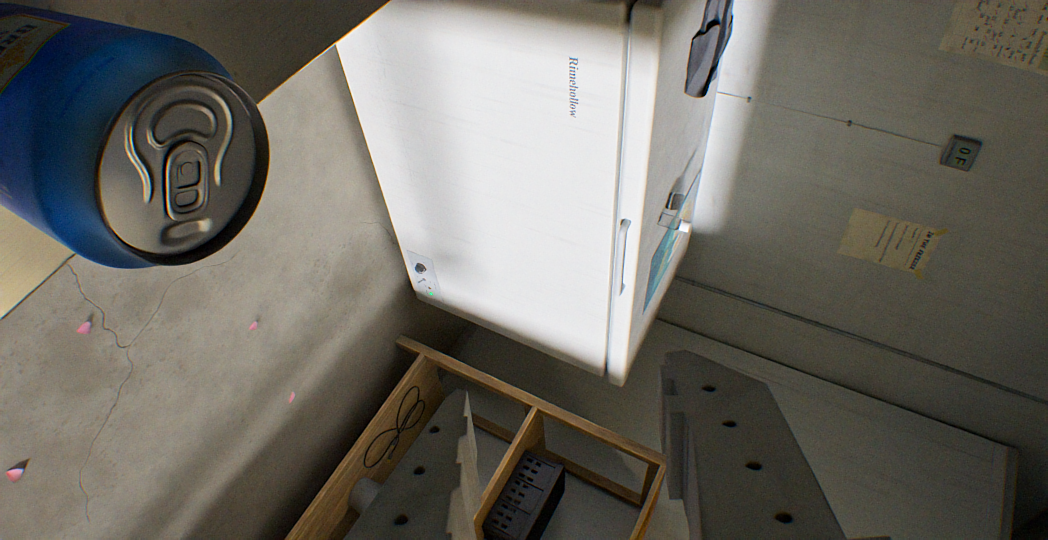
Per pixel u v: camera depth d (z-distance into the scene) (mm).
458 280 2059
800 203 2024
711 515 72
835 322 2299
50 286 1118
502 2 1198
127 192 146
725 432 87
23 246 234
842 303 2217
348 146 1768
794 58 1701
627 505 2277
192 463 1599
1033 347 1877
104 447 1331
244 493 1832
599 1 1092
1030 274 1721
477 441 2523
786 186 2009
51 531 1255
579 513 2278
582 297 1752
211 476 1680
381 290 2161
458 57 1360
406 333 2419
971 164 1597
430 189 1773
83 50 142
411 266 2158
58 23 160
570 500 2316
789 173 1969
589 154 1358
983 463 2174
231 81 158
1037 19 1280
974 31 1384
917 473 2196
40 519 1223
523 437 2062
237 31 294
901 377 2302
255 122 174
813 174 1923
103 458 1337
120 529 1434
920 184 1743
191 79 152
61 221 142
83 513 1323
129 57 143
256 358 1703
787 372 2569
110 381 1301
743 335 2630
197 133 158
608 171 1363
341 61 1581
